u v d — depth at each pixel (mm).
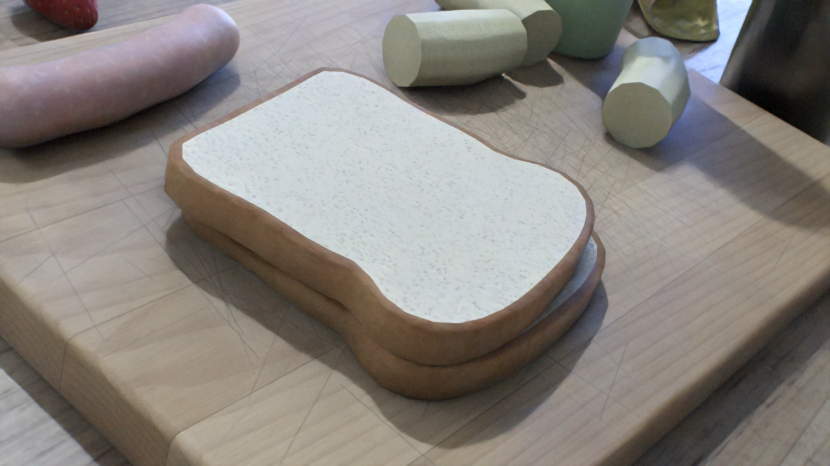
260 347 326
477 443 318
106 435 311
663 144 492
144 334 318
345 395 320
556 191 385
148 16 509
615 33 539
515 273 341
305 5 508
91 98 371
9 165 362
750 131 526
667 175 471
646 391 356
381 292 317
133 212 360
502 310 325
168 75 397
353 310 326
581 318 377
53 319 314
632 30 643
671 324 388
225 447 293
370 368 327
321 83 402
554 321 350
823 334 449
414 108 405
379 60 485
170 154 345
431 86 479
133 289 331
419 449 311
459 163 383
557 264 351
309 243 326
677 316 393
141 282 335
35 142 365
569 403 342
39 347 319
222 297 339
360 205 348
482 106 477
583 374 355
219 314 333
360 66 476
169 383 306
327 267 325
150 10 514
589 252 385
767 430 393
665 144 493
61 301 320
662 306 395
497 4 508
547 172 394
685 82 486
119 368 305
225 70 444
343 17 509
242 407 306
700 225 446
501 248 350
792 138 532
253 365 320
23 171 361
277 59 462
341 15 510
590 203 385
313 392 317
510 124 470
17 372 325
